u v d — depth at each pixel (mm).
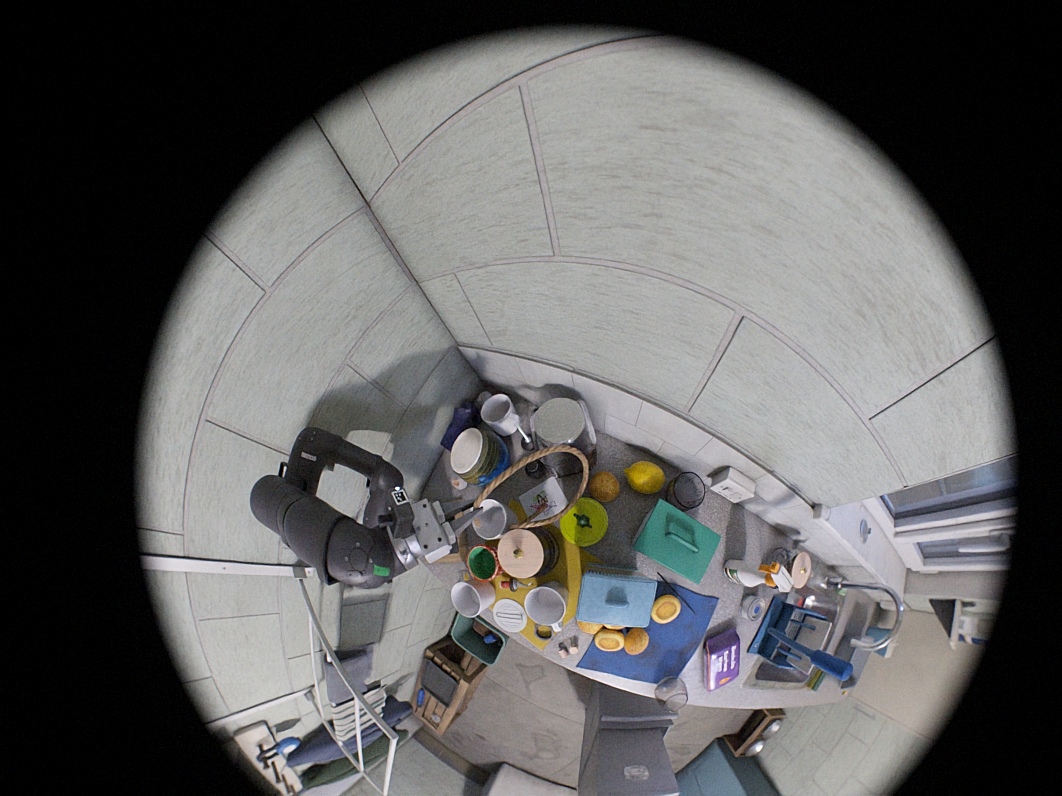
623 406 427
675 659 410
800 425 187
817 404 141
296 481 138
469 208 103
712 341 192
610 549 514
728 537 483
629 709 574
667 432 424
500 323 345
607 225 114
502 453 519
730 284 114
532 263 192
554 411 412
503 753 854
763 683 309
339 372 211
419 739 717
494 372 551
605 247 143
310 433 159
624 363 320
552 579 507
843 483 172
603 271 176
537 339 357
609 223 111
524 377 508
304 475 153
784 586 245
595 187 73
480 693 1110
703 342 202
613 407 450
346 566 124
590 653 444
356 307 170
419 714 667
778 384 172
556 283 218
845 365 76
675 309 183
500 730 971
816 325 78
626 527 524
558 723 997
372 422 346
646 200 74
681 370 268
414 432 492
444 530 269
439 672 796
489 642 1145
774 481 319
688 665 398
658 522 411
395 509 172
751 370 188
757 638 372
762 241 55
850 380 80
